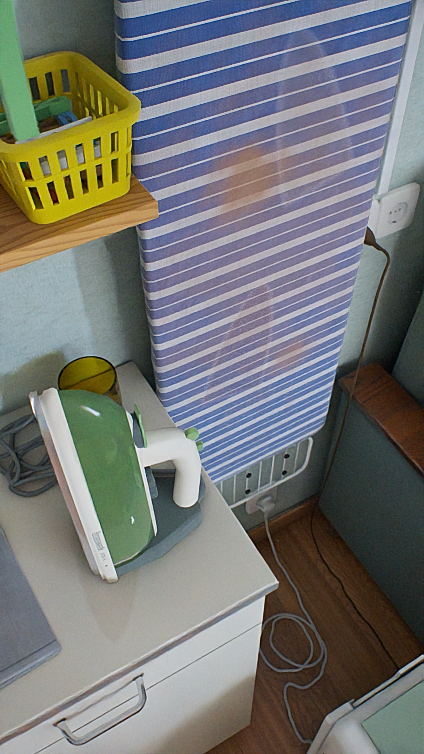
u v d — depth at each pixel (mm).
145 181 651
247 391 1025
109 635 700
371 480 1315
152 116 602
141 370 994
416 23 788
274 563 1649
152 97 589
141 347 957
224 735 1285
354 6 629
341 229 862
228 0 560
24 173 592
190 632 702
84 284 821
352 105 718
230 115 645
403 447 1150
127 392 920
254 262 819
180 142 638
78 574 746
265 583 733
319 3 607
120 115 513
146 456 653
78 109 621
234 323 886
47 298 806
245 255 801
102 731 717
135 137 612
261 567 746
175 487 748
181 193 683
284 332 962
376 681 1458
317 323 991
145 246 714
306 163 744
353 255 917
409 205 1030
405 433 1168
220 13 565
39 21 582
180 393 936
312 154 739
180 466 697
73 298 827
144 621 709
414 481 1167
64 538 776
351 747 909
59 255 771
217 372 946
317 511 1741
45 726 717
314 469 1582
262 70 627
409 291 1235
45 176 521
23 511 800
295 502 1665
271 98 656
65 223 562
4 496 815
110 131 515
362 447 1294
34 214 548
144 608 718
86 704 735
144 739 982
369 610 1564
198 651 810
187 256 752
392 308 1246
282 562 1650
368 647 1507
